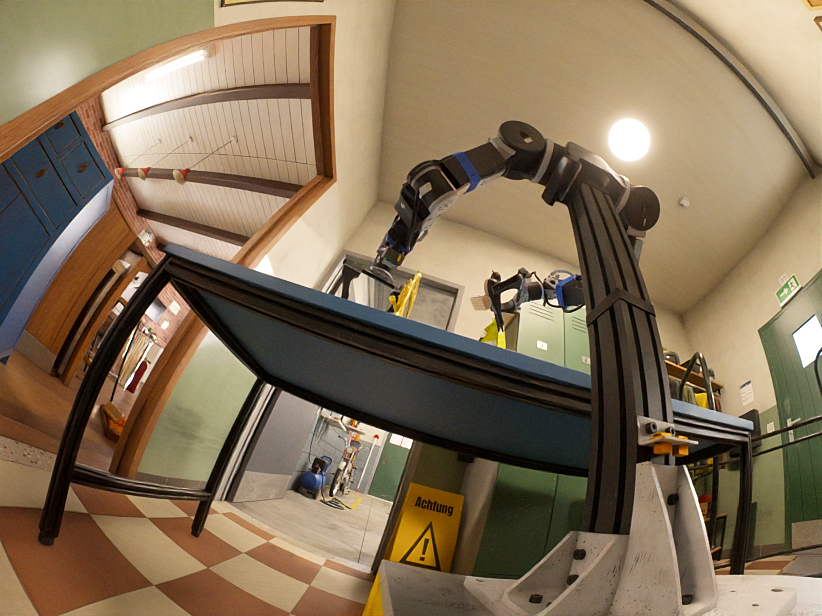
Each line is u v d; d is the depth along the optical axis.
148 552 0.310
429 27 1.284
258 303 0.425
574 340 1.446
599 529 0.152
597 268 0.310
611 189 0.450
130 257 1.216
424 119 1.912
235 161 2.642
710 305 2.069
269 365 0.895
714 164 1.198
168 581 0.263
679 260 2.043
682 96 0.973
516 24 1.117
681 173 1.444
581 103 1.429
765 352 1.155
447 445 0.966
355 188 2.063
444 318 4.067
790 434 0.594
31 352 0.399
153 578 0.229
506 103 1.633
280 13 0.554
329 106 1.235
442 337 0.422
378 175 2.451
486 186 2.262
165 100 1.875
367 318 0.424
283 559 0.833
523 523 0.891
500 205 2.372
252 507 1.353
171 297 5.809
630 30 0.799
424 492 1.166
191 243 4.467
